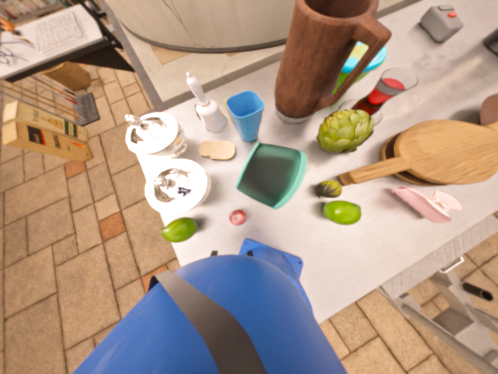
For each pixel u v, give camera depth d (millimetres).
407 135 223
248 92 202
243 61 368
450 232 210
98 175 1425
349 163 256
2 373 968
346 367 859
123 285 1091
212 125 280
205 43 365
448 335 446
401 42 346
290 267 177
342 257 211
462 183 195
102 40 611
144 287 1076
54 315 1059
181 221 201
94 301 1070
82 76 1801
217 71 363
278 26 335
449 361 833
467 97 282
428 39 343
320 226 226
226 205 248
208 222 241
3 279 1173
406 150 216
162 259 1130
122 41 525
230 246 227
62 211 1328
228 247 226
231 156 268
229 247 226
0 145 1662
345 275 203
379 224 221
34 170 1506
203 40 358
